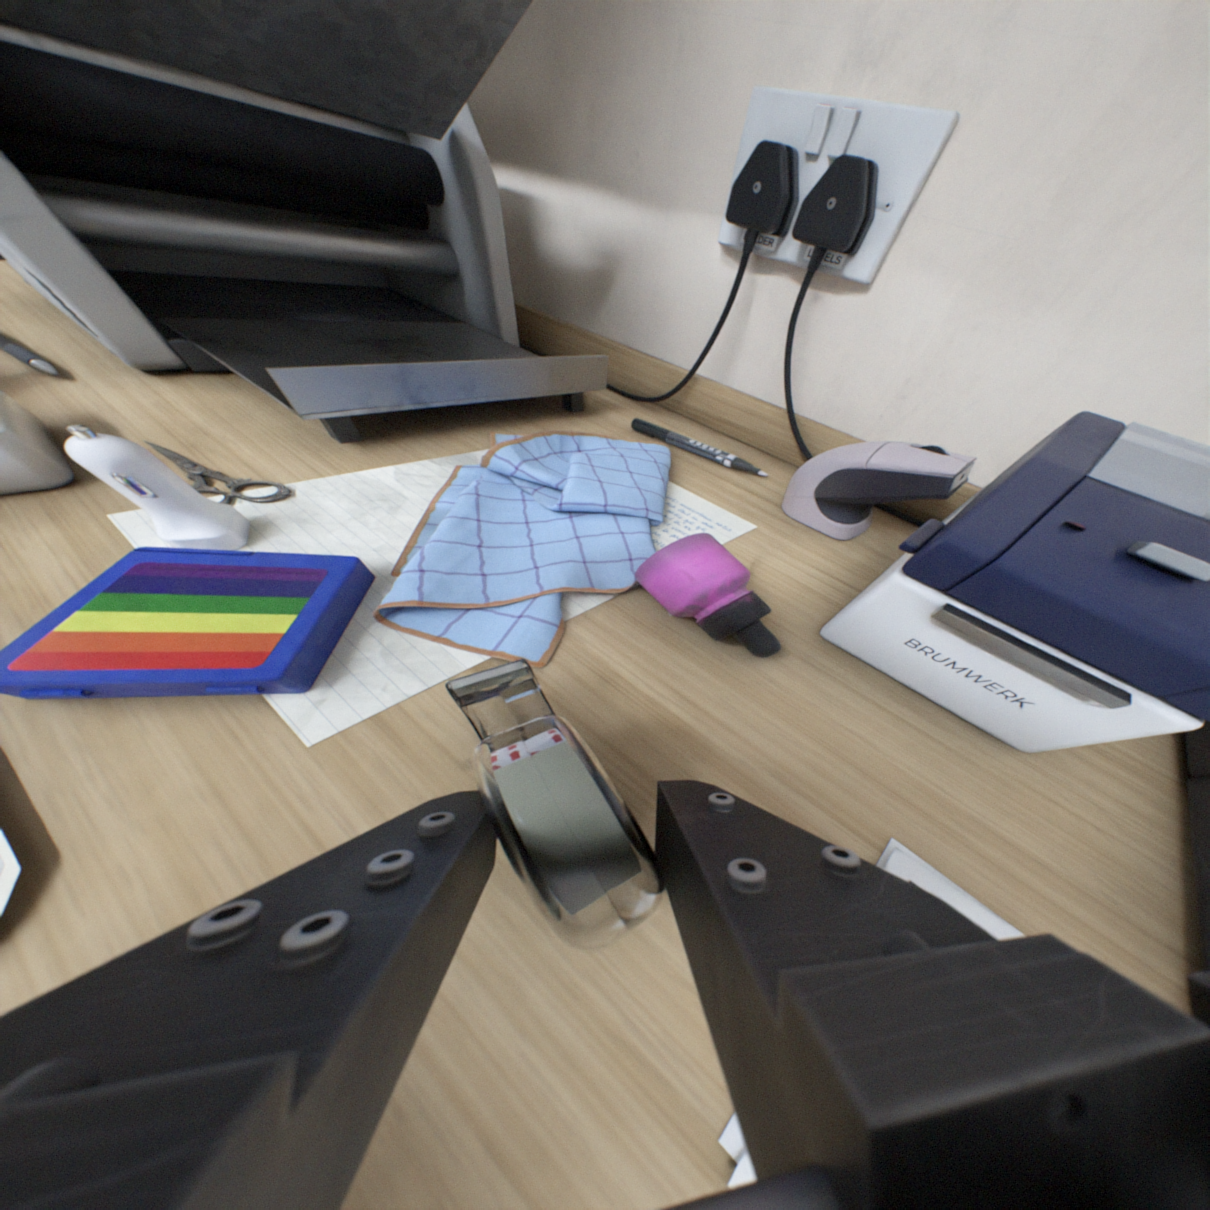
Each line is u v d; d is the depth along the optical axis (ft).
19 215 0.699
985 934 0.166
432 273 1.376
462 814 0.271
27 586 0.522
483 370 0.927
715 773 0.513
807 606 0.786
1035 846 0.523
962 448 1.042
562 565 0.693
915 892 0.194
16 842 0.353
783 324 1.100
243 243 0.971
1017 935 0.435
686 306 1.226
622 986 0.359
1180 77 0.580
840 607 0.803
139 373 0.944
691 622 0.697
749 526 0.957
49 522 0.599
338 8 0.672
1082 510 0.457
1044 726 0.544
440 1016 0.327
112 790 0.391
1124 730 0.480
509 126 1.186
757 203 0.892
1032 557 0.436
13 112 0.703
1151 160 0.634
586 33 0.941
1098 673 0.460
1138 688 0.450
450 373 0.885
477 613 0.619
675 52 0.874
